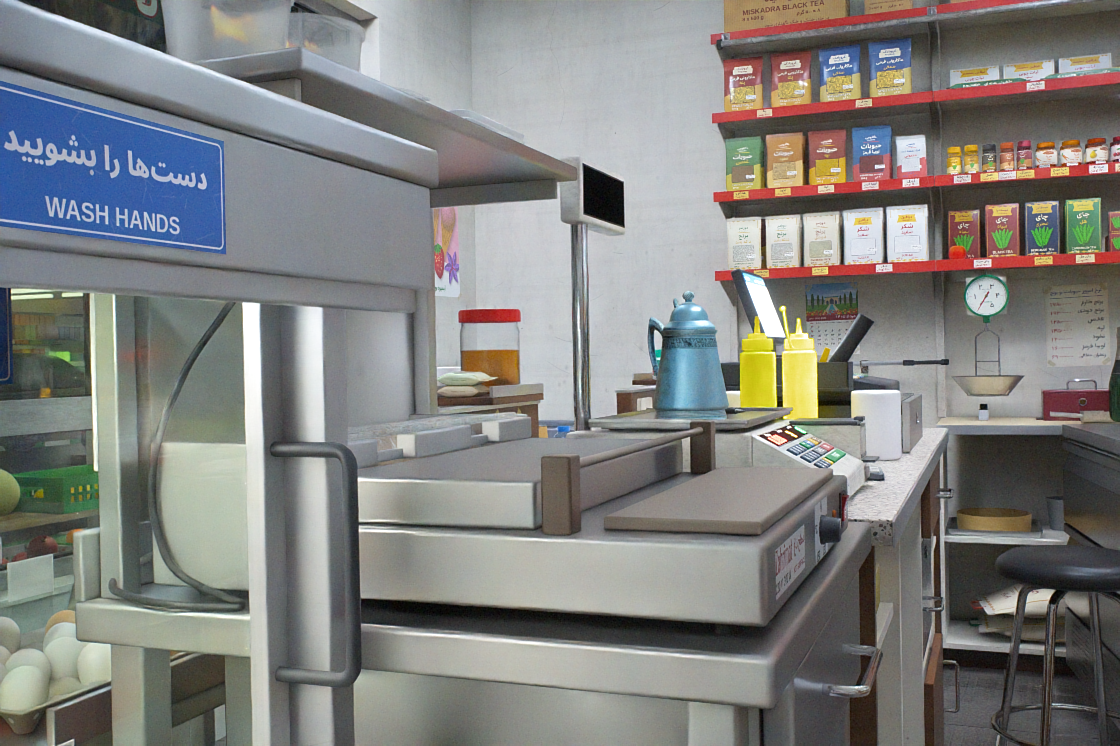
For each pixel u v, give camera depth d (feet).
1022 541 12.293
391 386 4.700
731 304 14.600
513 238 15.918
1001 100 13.059
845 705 3.594
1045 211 12.518
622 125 15.285
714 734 2.480
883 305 13.991
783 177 13.596
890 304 13.959
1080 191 13.140
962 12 12.581
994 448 13.593
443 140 3.784
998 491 13.584
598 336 15.466
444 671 2.684
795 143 13.588
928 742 7.114
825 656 3.195
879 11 13.181
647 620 2.759
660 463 3.783
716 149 14.806
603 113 15.384
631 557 2.607
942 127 13.697
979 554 13.677
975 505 13.684
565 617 2.808
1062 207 13.215
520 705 2.962
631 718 2.847
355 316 4.443
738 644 2.512
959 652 12.680
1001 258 12.628
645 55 15.147
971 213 13.145
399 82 14.142
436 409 4.901
